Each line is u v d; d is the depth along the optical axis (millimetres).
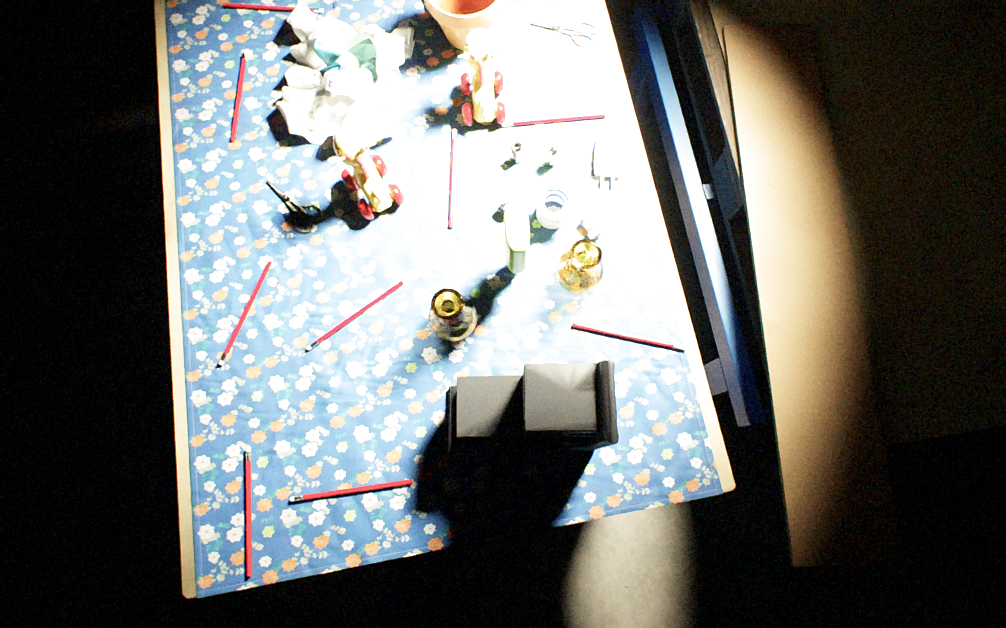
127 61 2209
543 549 1796
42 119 2151
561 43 1212
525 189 1134
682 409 1033
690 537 1804
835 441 1204
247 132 1164
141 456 1864
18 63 2207
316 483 1004
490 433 909
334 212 1123
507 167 1145
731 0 1475
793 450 1200
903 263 1308
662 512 1821
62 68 2202
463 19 1080
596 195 1130
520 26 1222
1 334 1959
